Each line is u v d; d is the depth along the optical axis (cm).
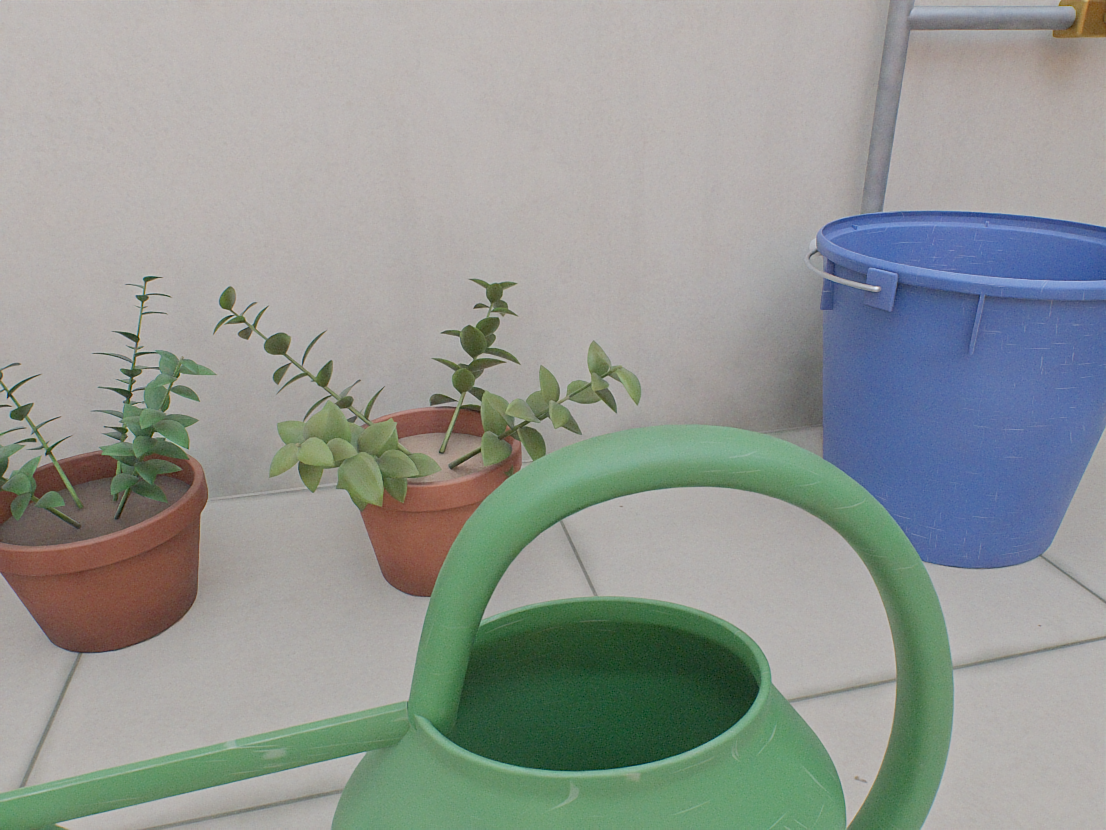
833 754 52.1
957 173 88.2
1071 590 67.5
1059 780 50.1
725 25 76.1
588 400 60.0
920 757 33.2
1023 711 55.3
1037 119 87.9
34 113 65.8
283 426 49.8
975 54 83.2
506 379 85.1
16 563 55.3
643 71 76.0
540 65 73.6
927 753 33.0
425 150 74.1
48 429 76.0
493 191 77.1
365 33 69.2
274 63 68.5
